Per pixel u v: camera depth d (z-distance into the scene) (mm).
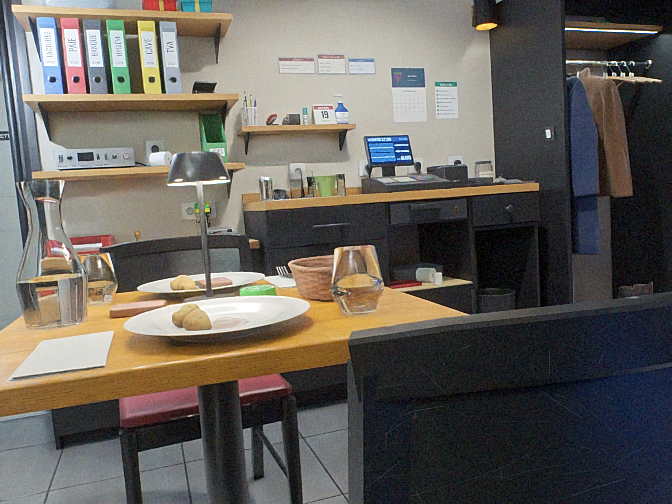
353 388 367
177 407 1348
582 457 379
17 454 2248
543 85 2911
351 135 3069
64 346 771
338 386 2603
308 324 822
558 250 2923
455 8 3223
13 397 618
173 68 2493
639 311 349
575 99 2852
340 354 727
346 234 2480
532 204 2792
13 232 4298
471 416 365
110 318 983
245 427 1414
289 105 2945
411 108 3173
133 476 1312
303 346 712
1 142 4232
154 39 2459
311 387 2475
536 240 2838
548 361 344
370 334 358
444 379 347
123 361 686
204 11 2586
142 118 2714
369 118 3096
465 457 374
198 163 950
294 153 2971
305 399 2554
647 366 354
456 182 2887
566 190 2829
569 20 3470
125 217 2719
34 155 2559
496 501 382
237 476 1023
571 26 2991
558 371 345
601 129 2999
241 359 689
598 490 388
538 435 370
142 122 2716
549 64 2854
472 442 370
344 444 2129
